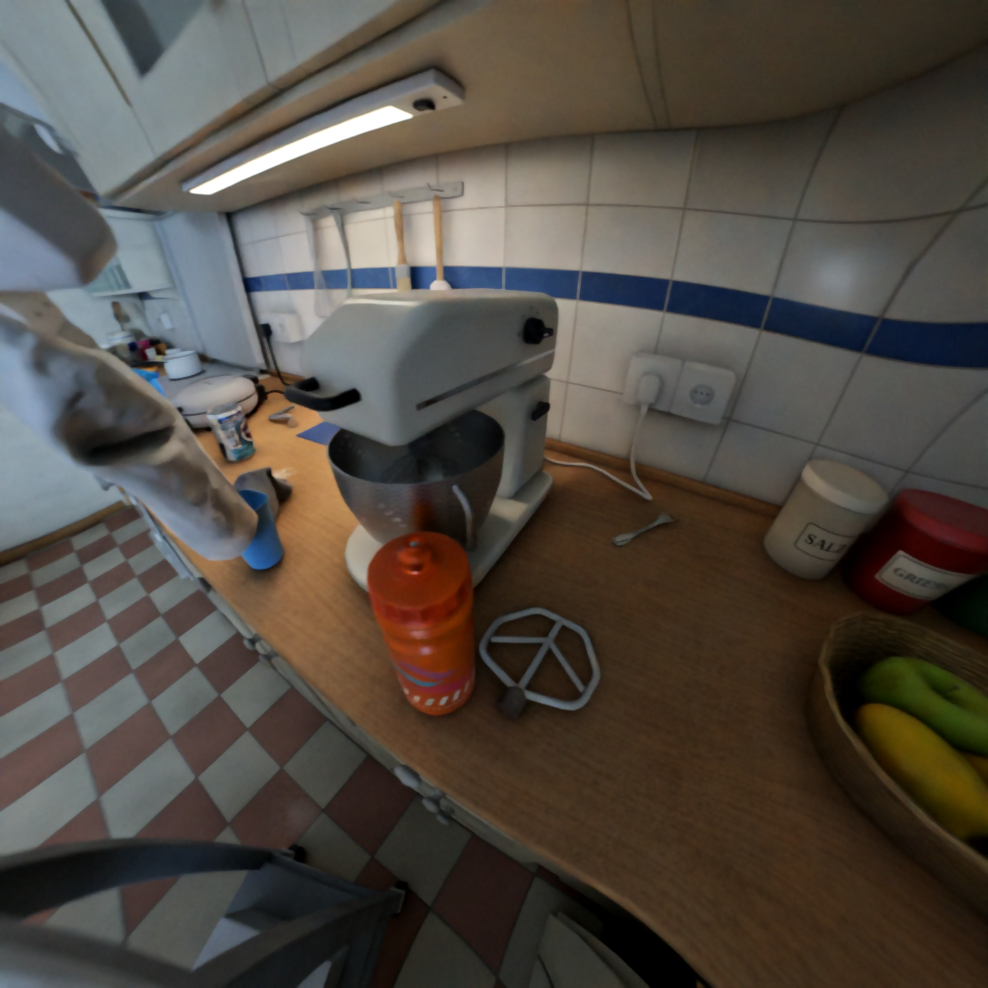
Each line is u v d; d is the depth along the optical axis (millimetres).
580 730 292
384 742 282
